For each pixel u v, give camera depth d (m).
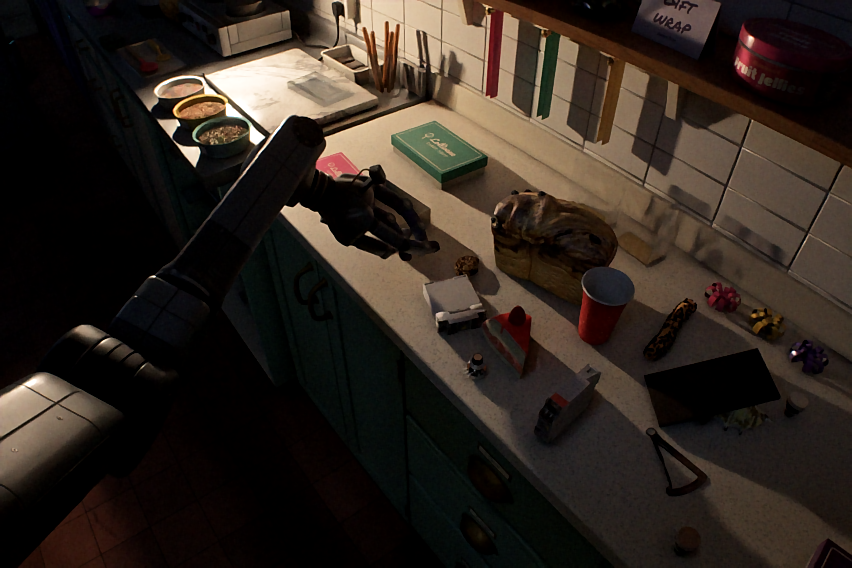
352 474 1.677
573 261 0.889
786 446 0.746
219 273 0.591
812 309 0.877
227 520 1.557
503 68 1.257
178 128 1.398
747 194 0.908
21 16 4.968
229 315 1.982
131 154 2.305
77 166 2.934
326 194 0.832
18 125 3.068
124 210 2.635
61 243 2.455
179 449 1.721
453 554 1.246
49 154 3.035
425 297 0.963
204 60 1.719
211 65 1.688
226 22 1.678
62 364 0.424
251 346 1.881
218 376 1.935
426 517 1.286
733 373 0.783
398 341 0.917
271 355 1.689
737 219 0.943
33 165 2.953
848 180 0.760
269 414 1.828
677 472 0.725
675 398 0.789
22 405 0.342
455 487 1.039
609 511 0.688
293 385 1.847
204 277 0.575
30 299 2.192
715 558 0.636
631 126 1.047
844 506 0.675
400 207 0.921
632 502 0.696
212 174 1.246
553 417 0.722
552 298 0.966
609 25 0.831
